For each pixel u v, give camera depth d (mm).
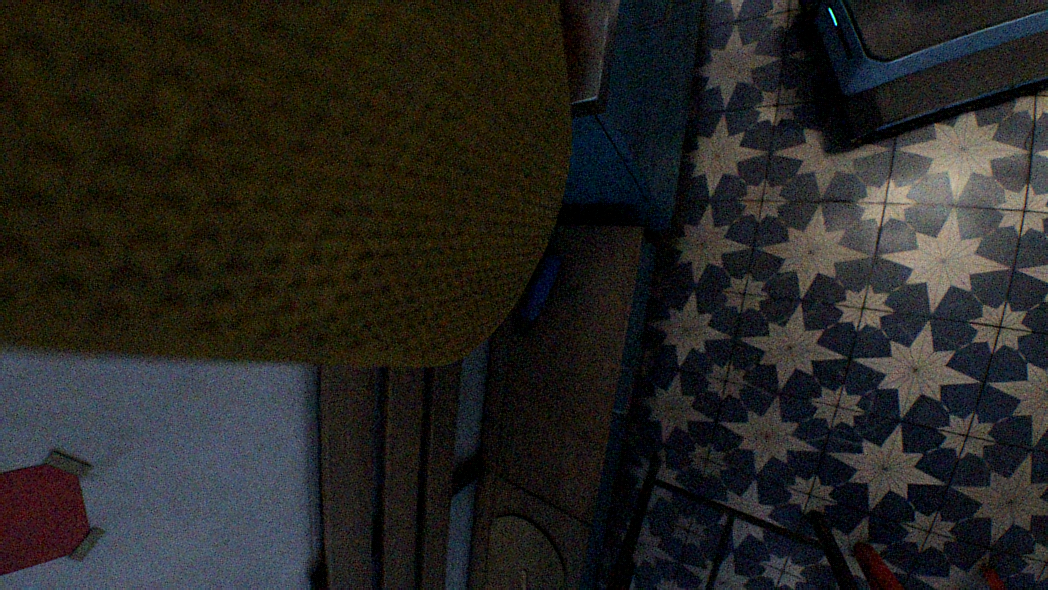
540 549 853
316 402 508
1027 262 590
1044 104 540
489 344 927
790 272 864
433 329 80
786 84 837
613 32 308
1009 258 610
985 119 613
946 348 686
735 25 892
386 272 56
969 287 656
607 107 336
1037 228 575
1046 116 541
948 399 685
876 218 752
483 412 961
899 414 741
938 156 672
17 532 228
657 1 444
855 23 585
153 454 339
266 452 455
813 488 850
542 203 106
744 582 953
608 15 292
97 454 293
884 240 745
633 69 393
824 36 708
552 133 89
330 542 514
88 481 287
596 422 750
